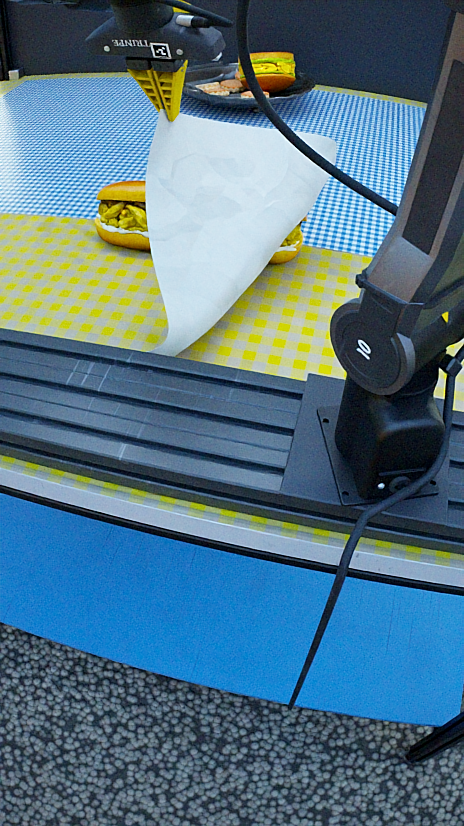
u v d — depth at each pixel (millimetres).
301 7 1055
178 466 467
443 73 237
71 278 695
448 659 1043
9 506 1276
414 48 1059
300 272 700
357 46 1093
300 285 683
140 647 1073
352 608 1126
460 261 314
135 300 665
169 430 490
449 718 962
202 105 1078
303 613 1122
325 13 1053
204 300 570
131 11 408
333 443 469
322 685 1023
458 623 1093
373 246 740
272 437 486
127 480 492
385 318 336
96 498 504
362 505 436
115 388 521
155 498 495
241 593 1152
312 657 540
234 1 1076
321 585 1161
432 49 1048
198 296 567
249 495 463
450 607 1118
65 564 1187
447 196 277
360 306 348
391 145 964
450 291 329
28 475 509
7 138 1007
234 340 621
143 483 489
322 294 673
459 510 446
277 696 1010
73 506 552
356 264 714
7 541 1217
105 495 497
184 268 566
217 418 507
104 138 975
